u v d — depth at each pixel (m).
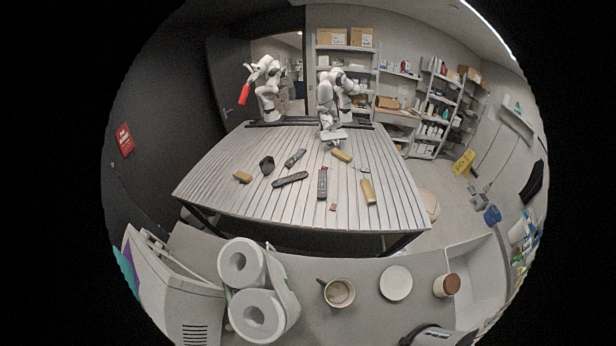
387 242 1.131
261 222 0.627
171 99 0.787
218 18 0.704
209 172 0.810
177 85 0.796
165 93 0.671
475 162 1.770
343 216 0.601
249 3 0.655
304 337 0.227
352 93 1.088
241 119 1.859
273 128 1.292
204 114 1.398
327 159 0.904
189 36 0.549
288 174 0.815
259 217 0.584
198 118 1.305
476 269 0.444
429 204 0.776
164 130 0.810
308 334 0.236
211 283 0.281
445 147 2.512
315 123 1.281
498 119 1.030
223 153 0.987
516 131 0.652
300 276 0.378
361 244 1.075
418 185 1.891
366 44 1.241
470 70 1.004
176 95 0.839
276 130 1.252
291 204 0.645
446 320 0.186
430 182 1.938
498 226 0.393
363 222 0.576
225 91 1.357
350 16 1.132
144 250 0.118
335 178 0.776
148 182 0.659
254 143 1.080
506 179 0.990
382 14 1.019
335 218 0.594
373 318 0.267
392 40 1.317
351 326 0.255
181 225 0.447
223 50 1.018
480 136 1.571
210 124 1.563
